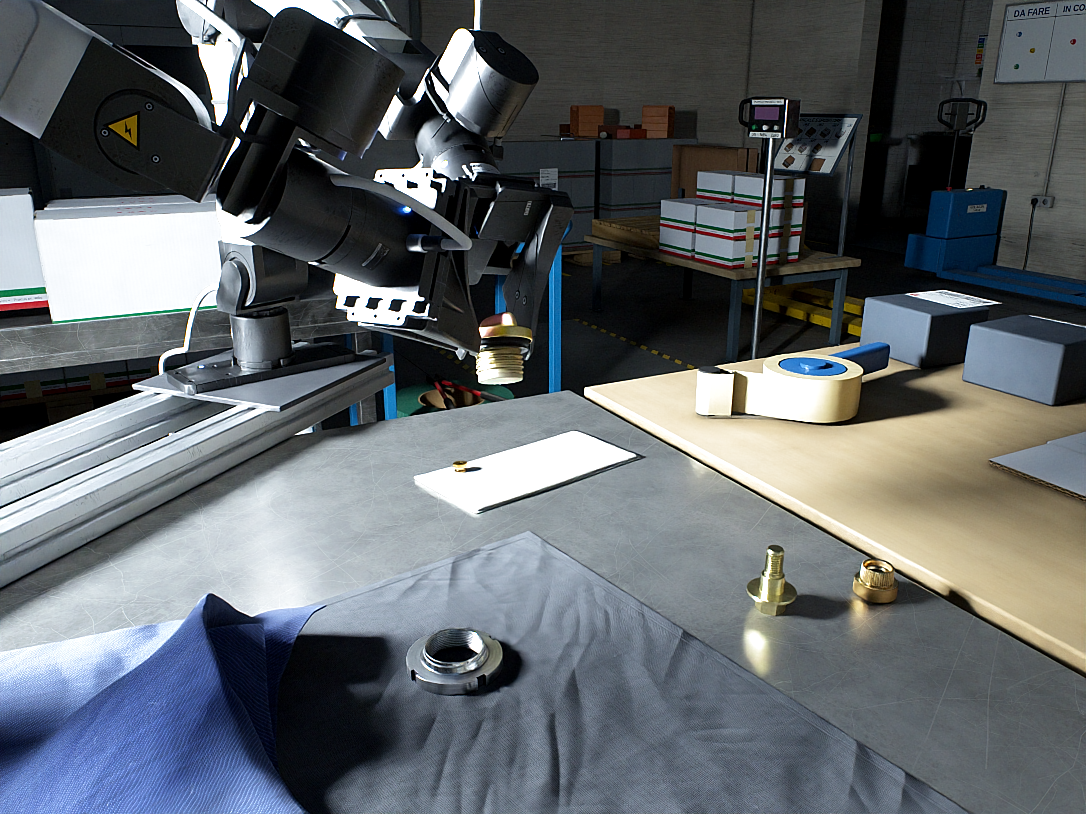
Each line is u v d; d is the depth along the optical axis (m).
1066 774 0.459
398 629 0.583
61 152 0.421
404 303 0.542
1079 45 5.714
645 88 8.050
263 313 0.952
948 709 0.508
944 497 0.783
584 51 7.661
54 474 0.805
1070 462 0.841
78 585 0.638
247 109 0.479
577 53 7.636
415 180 0.552
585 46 7.652
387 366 1.079
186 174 0.433
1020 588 0.636
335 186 0.481
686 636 0.575
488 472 0.829
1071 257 6.013
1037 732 0.490
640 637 0.574
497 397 2.622
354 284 0.560
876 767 0.462
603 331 4.825
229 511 0.755
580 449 0.882
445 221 0.493
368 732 0.487
